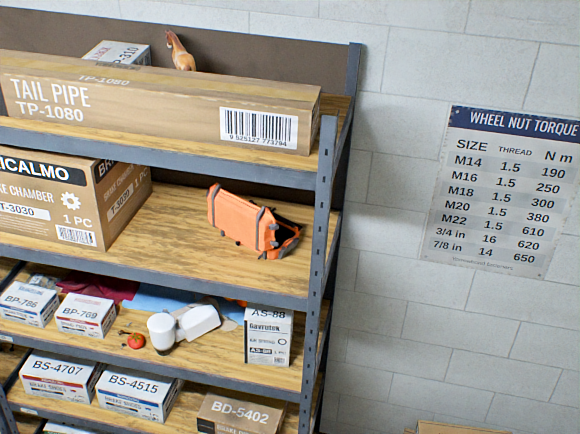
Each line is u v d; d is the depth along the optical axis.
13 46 2.010
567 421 2.471
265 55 1.834
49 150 1.629
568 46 1.648
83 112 1.604
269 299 1.768
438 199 2.006
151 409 2.319
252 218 1.755
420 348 2.418
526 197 1.931
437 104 1.824
